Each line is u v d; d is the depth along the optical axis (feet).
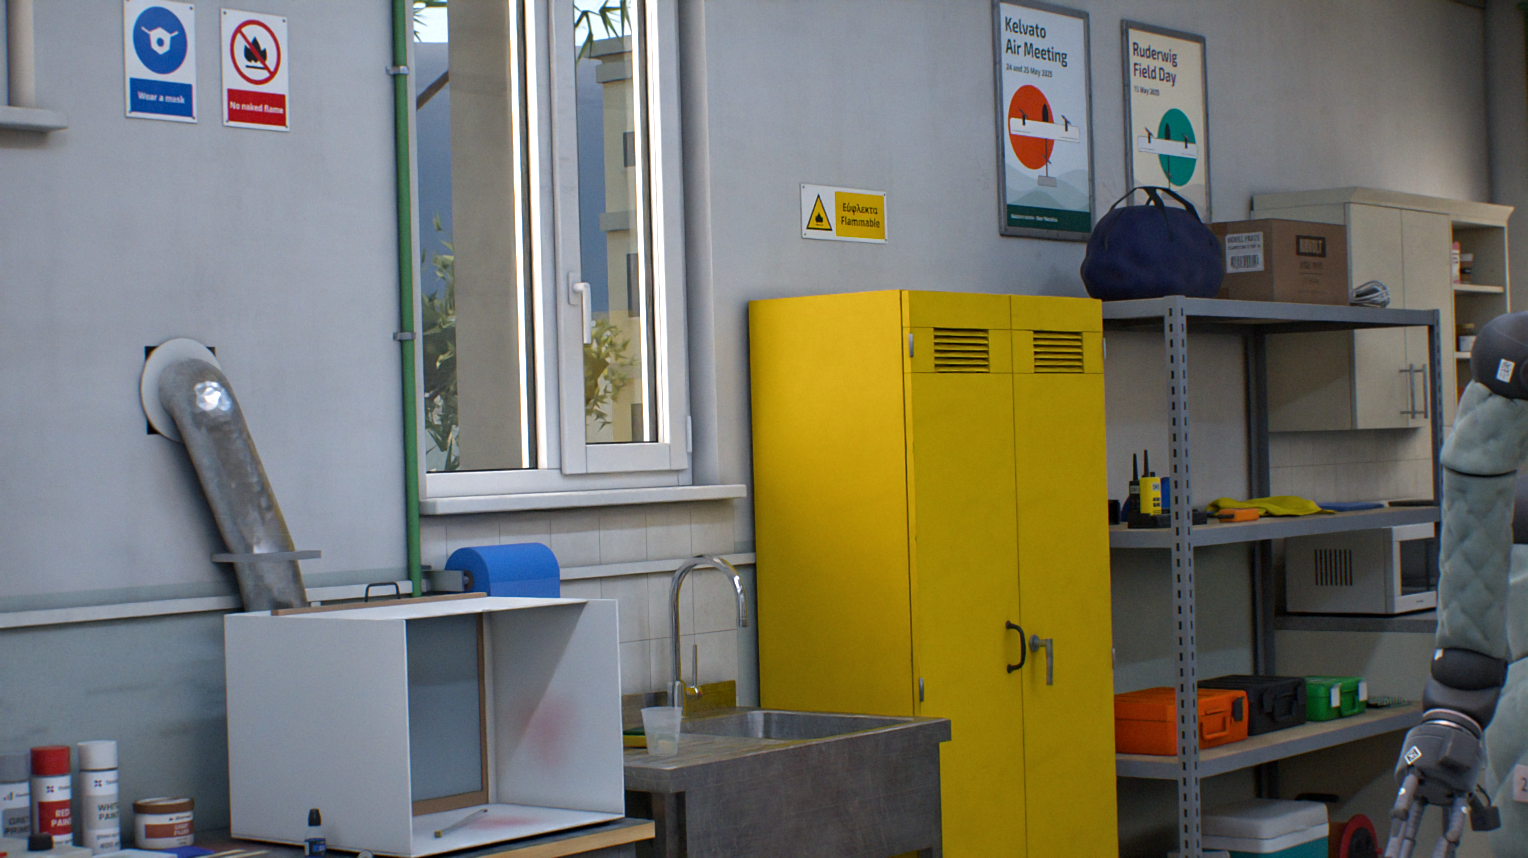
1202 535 20.451
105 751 14.196
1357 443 27.137
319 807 14.132
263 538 15.102
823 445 18.754
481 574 16.368
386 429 16.419
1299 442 26.112
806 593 18.873
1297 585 25.219
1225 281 22.679
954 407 18.661
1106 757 20.149
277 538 15.158
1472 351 8.659
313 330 15.966
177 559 15.098
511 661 15.541
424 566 16.607
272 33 15.758
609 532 18.028
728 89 19.183
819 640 18.802
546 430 17.922
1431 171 28.785
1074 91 22.928
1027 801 19.262
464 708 15.486
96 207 14.716
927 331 18.425
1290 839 22.224
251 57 15.624
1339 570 24.929
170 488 15.073
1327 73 26.848
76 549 14.544
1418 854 24.365
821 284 19.997
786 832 16.261
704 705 18.598
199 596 15.216
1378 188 27.712
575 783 15.218
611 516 18.048
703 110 19.010
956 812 18.539
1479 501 8.651
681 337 18.952
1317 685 22.818
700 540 18.787
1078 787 19.820
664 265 18.837
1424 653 24.305
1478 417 8.600
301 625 14.205
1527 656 9.729
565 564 17.671
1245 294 22.546
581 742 15.182
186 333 15.197
